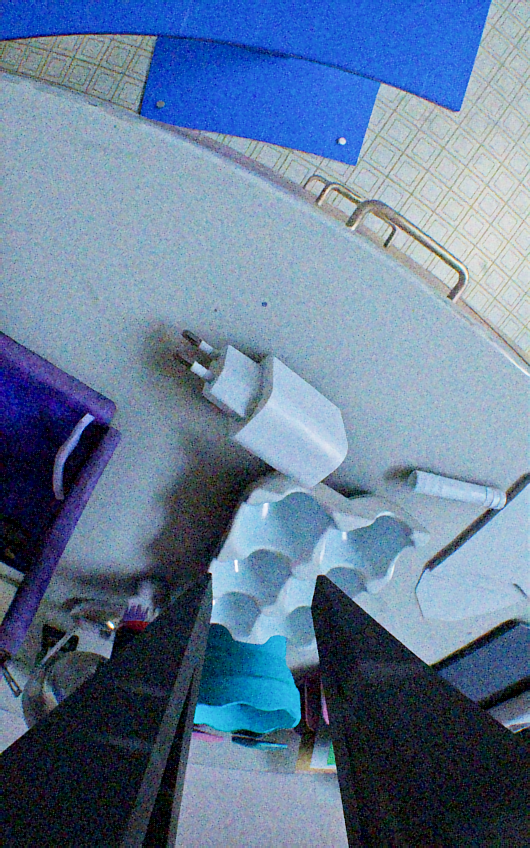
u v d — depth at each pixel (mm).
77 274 165
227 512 251
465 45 222
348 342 185
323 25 224
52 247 157
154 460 227
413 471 228
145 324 180
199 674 68
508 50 644
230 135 836
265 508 236
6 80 110
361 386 199
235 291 172
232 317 179
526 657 382
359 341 185
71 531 142
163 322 180
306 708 381
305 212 152
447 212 928
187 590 71
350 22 221
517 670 400
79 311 176
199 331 183
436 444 219
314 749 350
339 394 201
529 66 660
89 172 139
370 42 231
